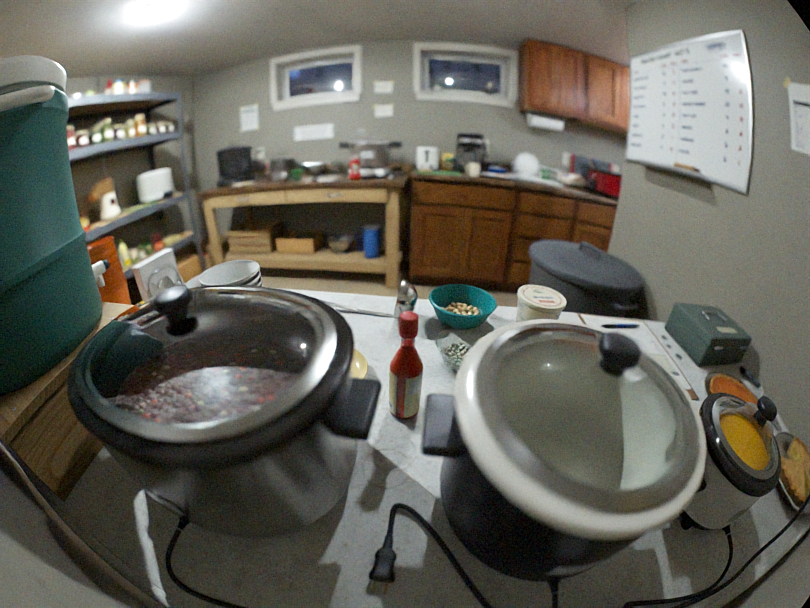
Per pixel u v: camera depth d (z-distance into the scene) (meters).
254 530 0.239
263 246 2.661
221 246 2.801
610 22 0.902
